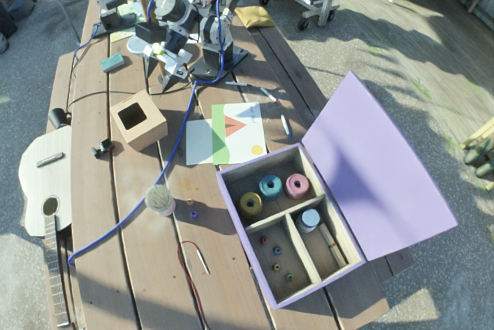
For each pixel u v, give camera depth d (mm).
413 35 2297
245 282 539
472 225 1354
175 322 494
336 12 2355
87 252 549
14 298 1070
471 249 1282
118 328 478
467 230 1339
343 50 2040
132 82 796
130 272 536
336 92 458
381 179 411
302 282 536
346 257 546
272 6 2330
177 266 549
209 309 510
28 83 1817
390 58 2049
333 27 2205
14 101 1722
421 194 343
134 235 575
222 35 687
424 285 1196
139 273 537
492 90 2021
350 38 2138
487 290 1156
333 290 533
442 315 1113
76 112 738
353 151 457
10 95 1758
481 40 2526
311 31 2145
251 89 788
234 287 534
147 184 635
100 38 920
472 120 1780
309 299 524
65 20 2278
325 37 2114
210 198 624
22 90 1776
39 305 1075
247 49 880
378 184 419
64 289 686
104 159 663
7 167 1439
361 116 420
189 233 584
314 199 551
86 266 534
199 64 817
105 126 713
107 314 489
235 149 686
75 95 772
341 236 539
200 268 549
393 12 2503
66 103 1138
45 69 1892
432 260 1259
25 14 2385
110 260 545
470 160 1512
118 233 578
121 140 692
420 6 2711
